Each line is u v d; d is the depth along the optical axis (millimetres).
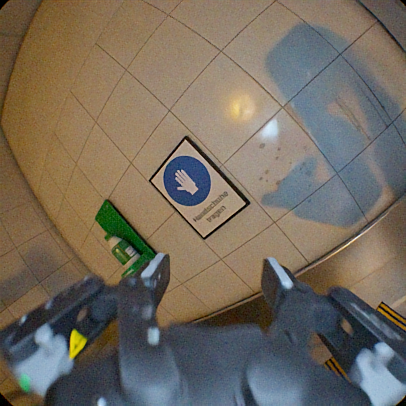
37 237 750
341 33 285
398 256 363
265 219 499
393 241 368
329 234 454
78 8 434
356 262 421
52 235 820
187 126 482
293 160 429
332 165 401
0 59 526
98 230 730
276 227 496
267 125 422
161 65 445
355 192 400
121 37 443
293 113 394
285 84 377
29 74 610
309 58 337
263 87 395
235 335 54
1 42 454
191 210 542
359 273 426
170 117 488
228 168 486
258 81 394
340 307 62
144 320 52
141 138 534
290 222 479
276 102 398
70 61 521
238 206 495
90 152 614
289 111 396
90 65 504
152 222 620
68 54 513
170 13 383
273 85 387
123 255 592
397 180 348
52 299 58
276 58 361
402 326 235
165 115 490
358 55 291
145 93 485
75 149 635
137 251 659
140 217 630
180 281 672
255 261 549
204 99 446
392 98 294
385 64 270
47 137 675
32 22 509
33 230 751
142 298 63
